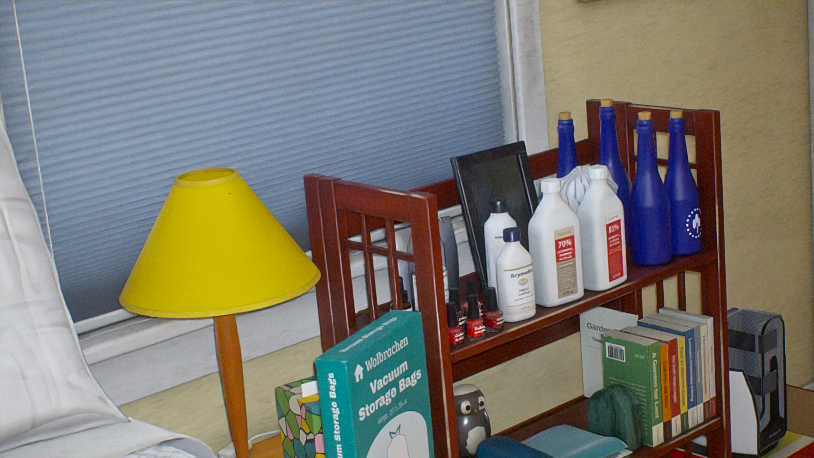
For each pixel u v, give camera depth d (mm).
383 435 1977
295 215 2374
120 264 2174
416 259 2089
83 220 2122
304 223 2391
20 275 1696
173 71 2190
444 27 2541
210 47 2232
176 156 2216
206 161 2255
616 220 2329
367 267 2190
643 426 2489
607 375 2527
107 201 2149
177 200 1993
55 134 2076
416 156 2531
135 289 1996
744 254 3178
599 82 2791
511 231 2200
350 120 2433
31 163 2060
